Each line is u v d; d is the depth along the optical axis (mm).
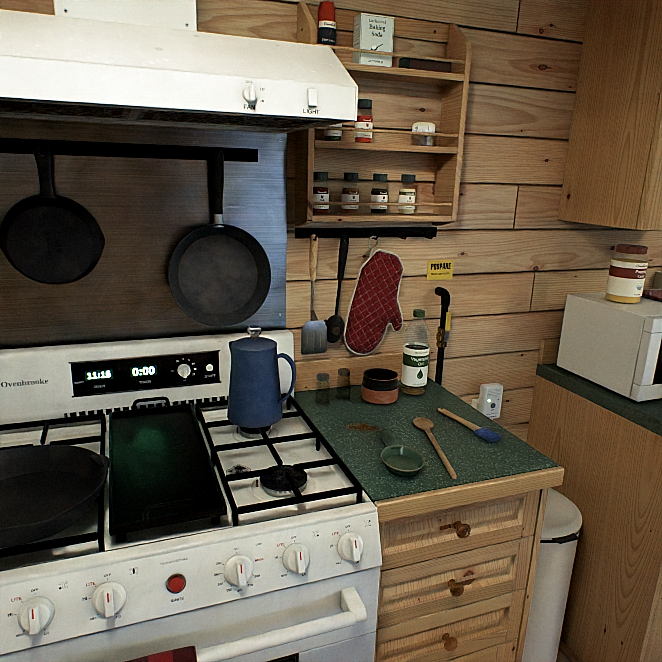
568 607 1903
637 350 1599
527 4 1586
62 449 1111
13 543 887
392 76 1433
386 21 1387
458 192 1554
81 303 1386
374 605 1105
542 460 1290
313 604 1051
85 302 1388
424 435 1395
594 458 1749
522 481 1220
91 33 944
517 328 1891
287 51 1071
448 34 1517
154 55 935
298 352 1631
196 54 974
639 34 1499
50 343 1386
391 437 1336
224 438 1375
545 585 1626
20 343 1362
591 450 1759
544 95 1685
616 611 1711
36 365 1317
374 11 1444
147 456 1192
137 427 1321
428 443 1354
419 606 1270
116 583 912
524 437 2040
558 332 1960
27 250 1261
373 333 1652
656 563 1567
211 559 971
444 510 1217
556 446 1902
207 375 1464
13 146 1245
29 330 1361
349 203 1455
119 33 968
